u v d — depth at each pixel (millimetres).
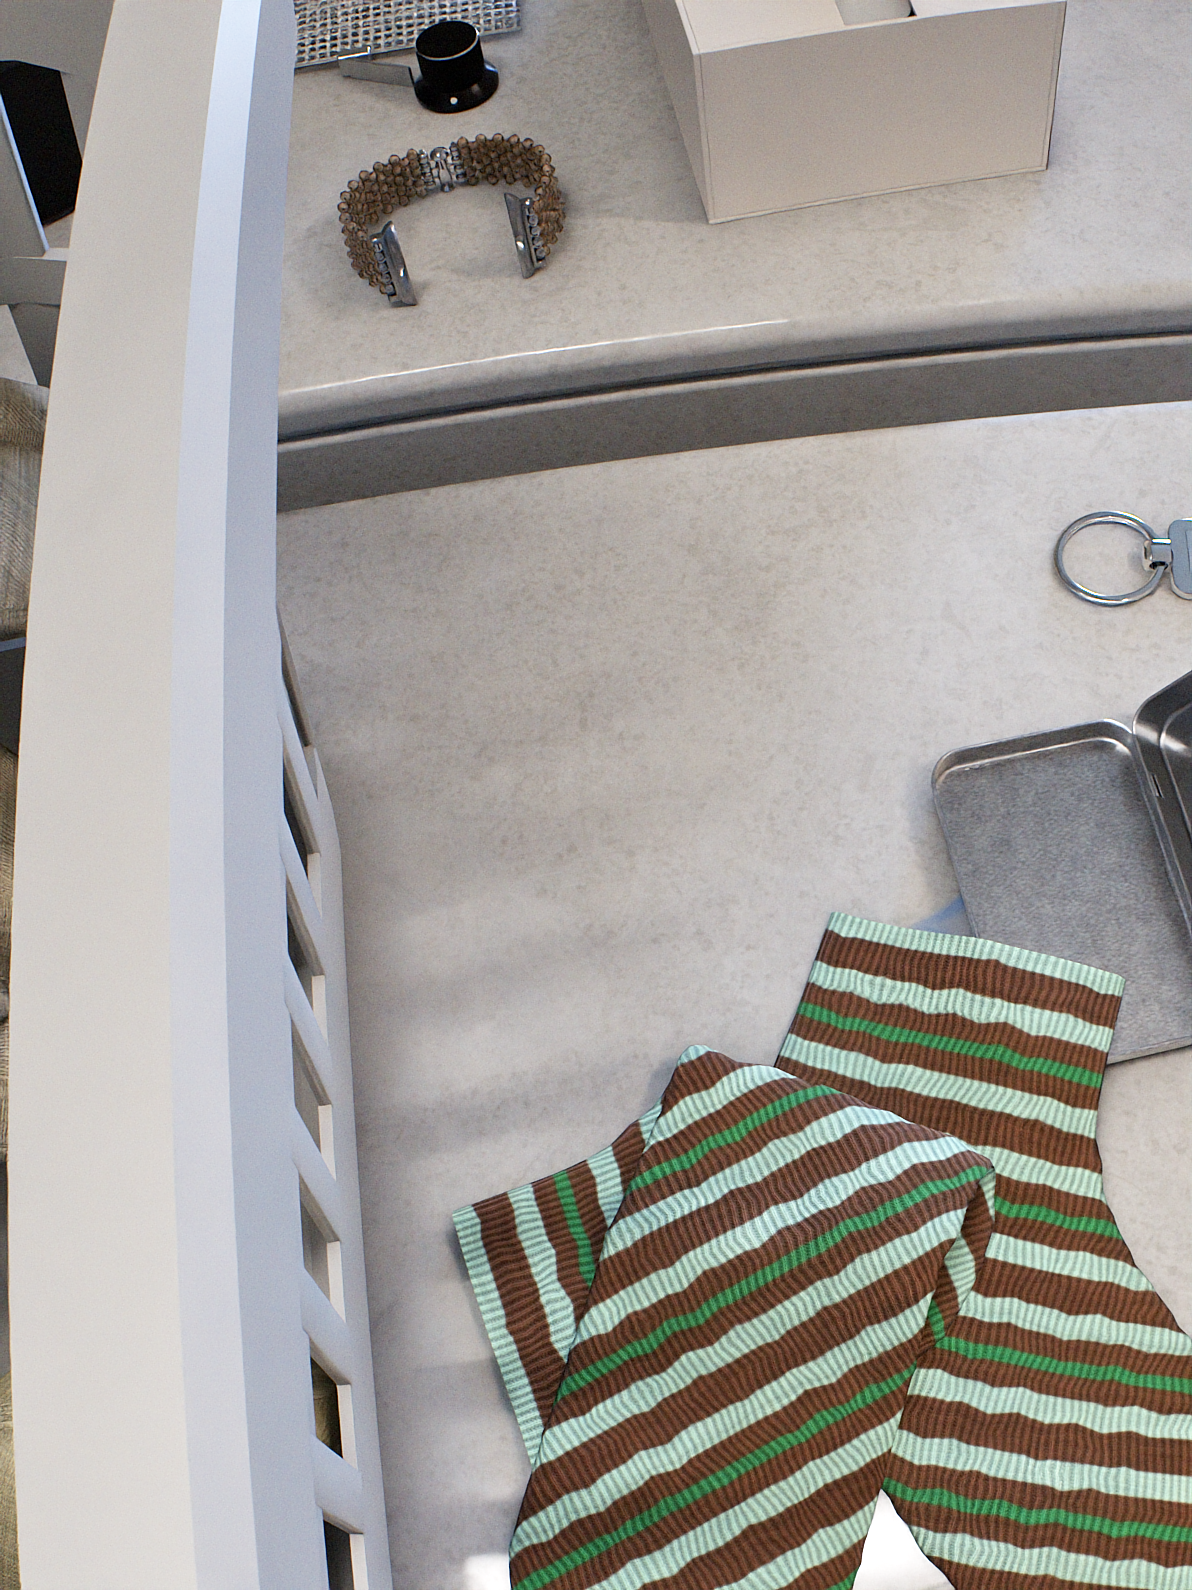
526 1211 417
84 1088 156
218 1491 148
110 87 195
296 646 464
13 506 277
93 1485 145
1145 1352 413
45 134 478
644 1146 423
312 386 492
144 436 177
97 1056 157
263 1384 159
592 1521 395
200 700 171
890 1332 400
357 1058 430
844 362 523
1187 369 547
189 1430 147
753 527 480
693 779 456
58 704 167
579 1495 395
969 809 454
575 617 469
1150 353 537
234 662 179
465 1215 416
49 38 248
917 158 508
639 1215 411
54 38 248
